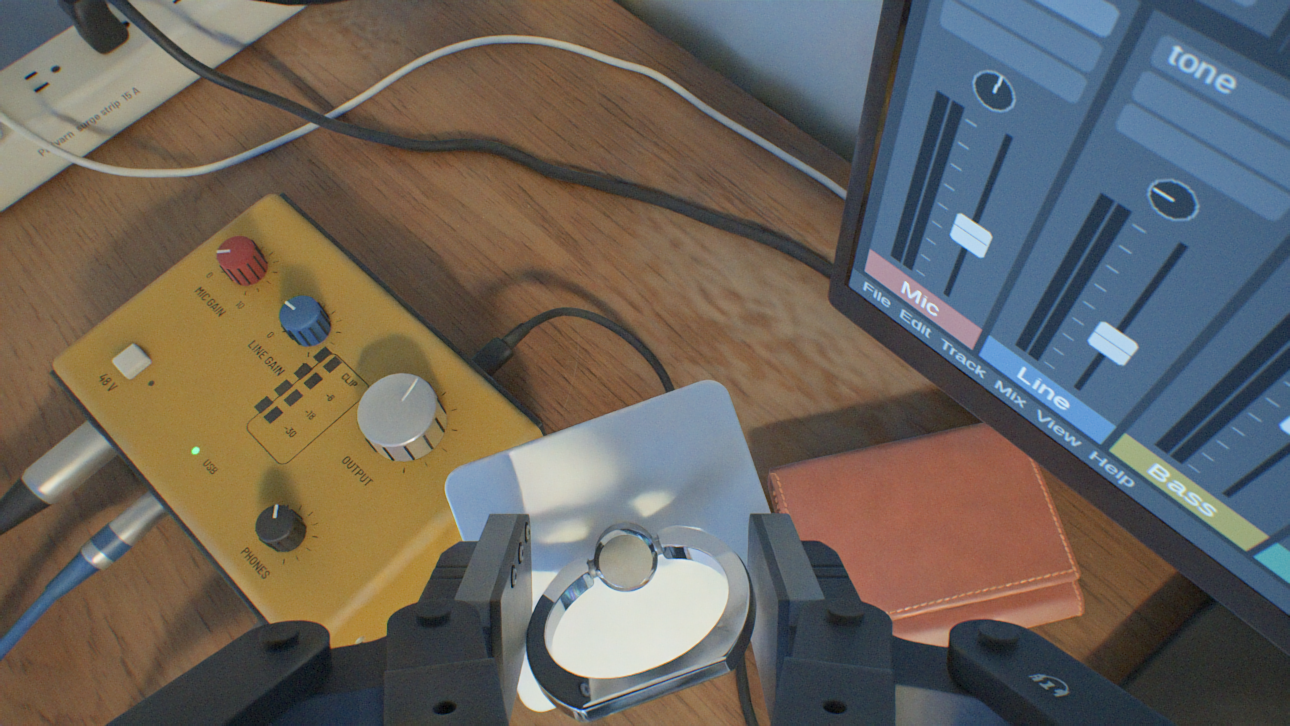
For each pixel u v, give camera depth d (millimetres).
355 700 121
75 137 530
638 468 181
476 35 567
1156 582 397
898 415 439
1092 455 274
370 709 122
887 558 392
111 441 408
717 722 385
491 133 532
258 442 398
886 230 274
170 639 416
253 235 447
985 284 257
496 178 518
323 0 417
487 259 494
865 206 274
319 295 429
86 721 403
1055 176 212
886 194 263
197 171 524
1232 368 212
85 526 443
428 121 540
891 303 299
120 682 410
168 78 548
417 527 376
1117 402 249
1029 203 224
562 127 530
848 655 119
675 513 182
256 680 114
